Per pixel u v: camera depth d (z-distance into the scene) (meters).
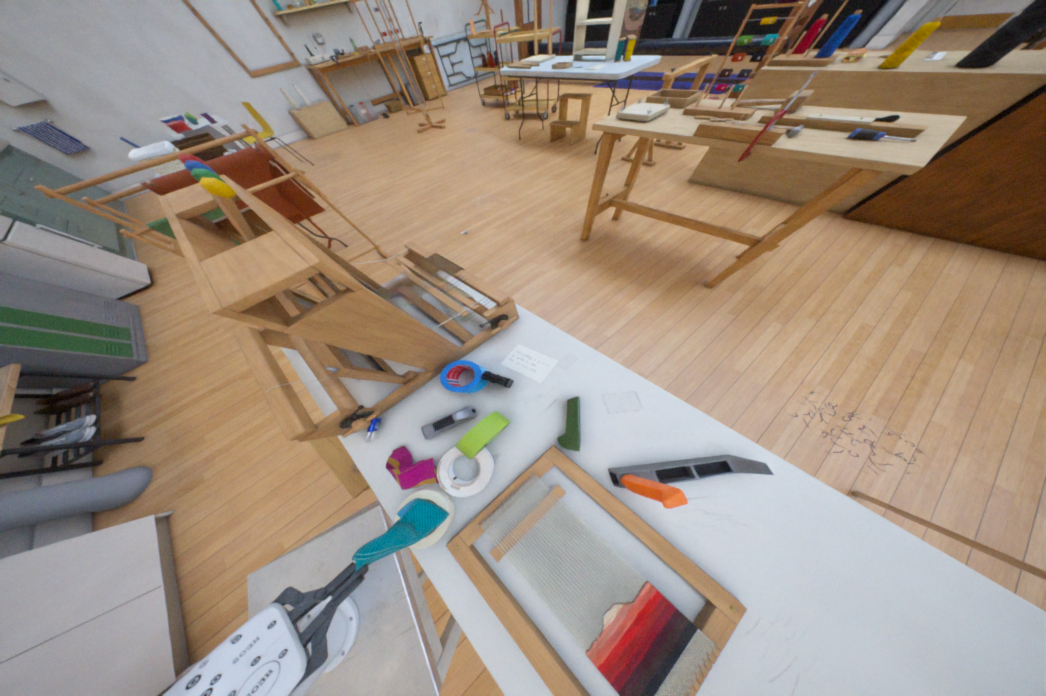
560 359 0.597
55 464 1.202
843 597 0.342
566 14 5.494
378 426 0.548
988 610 0.322
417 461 0.505
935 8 3.562
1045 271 1.312
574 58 2.336
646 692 0.303
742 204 1.919
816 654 0.318
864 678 0.305
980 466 0.908
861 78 1.273
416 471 0.480
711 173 2.025
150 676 0.771
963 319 1.219
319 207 1.590
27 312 1.457
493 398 0.562
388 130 4.047
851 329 1.256
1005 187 1.242
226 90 3.480
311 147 4.010
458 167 2.915
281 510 1.091
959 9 3.475
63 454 1.221
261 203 0.368
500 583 0.385
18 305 1.457
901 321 1.249
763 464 0.397
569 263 1.770
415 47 4.121
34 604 0.750
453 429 0.533
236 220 0.245
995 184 1.252
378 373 0.455
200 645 0.879
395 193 2.721
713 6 4.107
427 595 0.884
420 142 3.549
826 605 0.340
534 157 2.829
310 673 0.215
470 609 0.377
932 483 0.897
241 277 0.215
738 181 1.956
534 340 0.636
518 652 0.348
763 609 0.344
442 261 0.612
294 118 4.054
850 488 0.915
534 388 0.564
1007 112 1.131
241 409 1.404
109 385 1.621
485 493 0.460
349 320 0.289
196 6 2.929
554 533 0.400
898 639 0.318
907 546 0.362
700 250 1.692
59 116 2.901
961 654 0.306
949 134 0.751
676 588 0.365
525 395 0.557
